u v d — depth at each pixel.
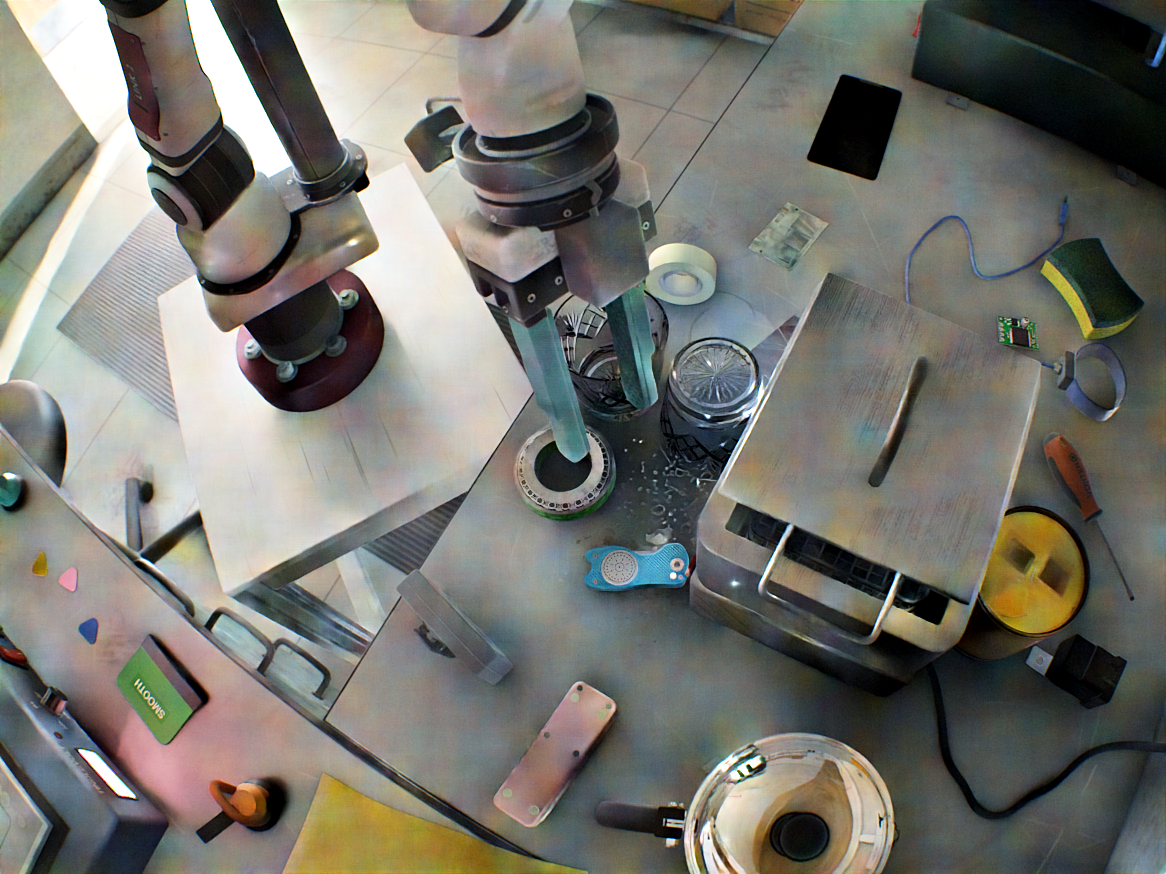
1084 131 0.672
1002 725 0.452
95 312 1.811
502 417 0.791
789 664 0.497
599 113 0.320
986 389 0.404
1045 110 0.684
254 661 0.880
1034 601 0.411
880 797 0.314
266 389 0.788
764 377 0.602
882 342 0.426
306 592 0.887
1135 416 0.544
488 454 0.774
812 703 0.482
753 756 0.333
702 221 0.683
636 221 0.321
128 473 1.555
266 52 0.567
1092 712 0.443
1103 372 0.568
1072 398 0.558
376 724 0.505
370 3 2.355
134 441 1.594
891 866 0.419
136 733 0.510
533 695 0.506
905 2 0.836
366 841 0.463
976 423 0.396
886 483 0.387
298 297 0.733
